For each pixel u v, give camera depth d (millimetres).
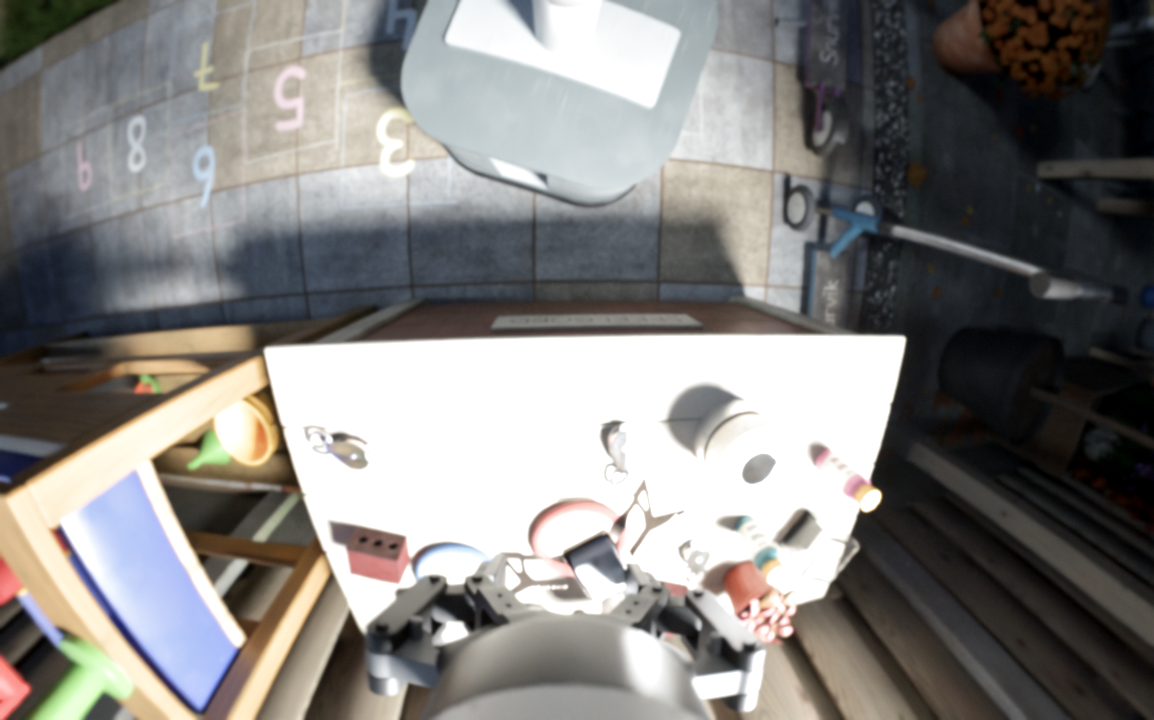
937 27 767
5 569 178
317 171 764
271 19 612
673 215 907
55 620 147
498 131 546
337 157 761
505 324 611
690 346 456
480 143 548
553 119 550
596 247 909
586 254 912
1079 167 796
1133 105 912
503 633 82
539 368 442
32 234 588
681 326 628
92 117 551
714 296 980
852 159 904
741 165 886
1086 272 1167
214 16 567
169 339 659
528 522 505
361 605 527
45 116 488
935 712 437
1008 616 563
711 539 555
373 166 782
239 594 641
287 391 411
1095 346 1337
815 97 843
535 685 59
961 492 856
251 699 318
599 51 514
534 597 553
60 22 402
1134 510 676
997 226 1025
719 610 142
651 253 929
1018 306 1145
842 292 953
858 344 486
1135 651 346
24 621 315
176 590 294
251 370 443
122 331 768
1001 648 481
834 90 776
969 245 514
